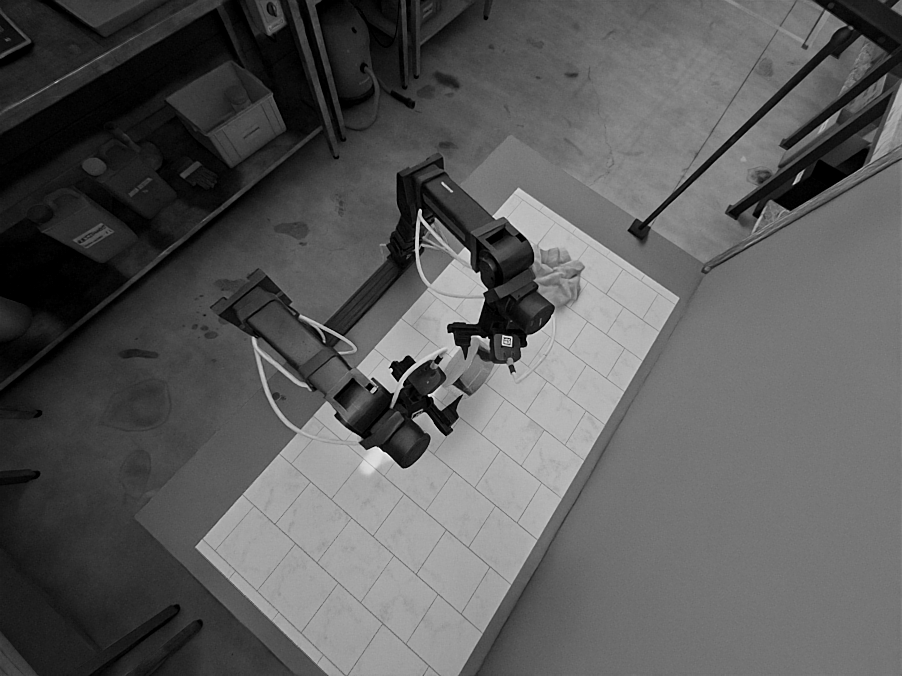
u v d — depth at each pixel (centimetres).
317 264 178.7
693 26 267.7
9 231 146.5
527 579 81.1
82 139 151.4
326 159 198.9
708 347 81.4
